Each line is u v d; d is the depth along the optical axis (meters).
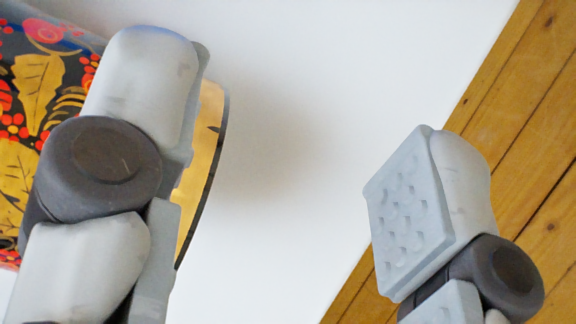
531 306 0.086
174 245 0.068
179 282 0.317
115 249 0.064
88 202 0.066
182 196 0.196
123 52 0.082
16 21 0.193
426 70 0.261
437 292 0.086
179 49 0.086
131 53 0.082
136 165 0.070
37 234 0.068
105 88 0.079
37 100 0.183
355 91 0.264
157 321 0.062
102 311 0.060
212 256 0.308
